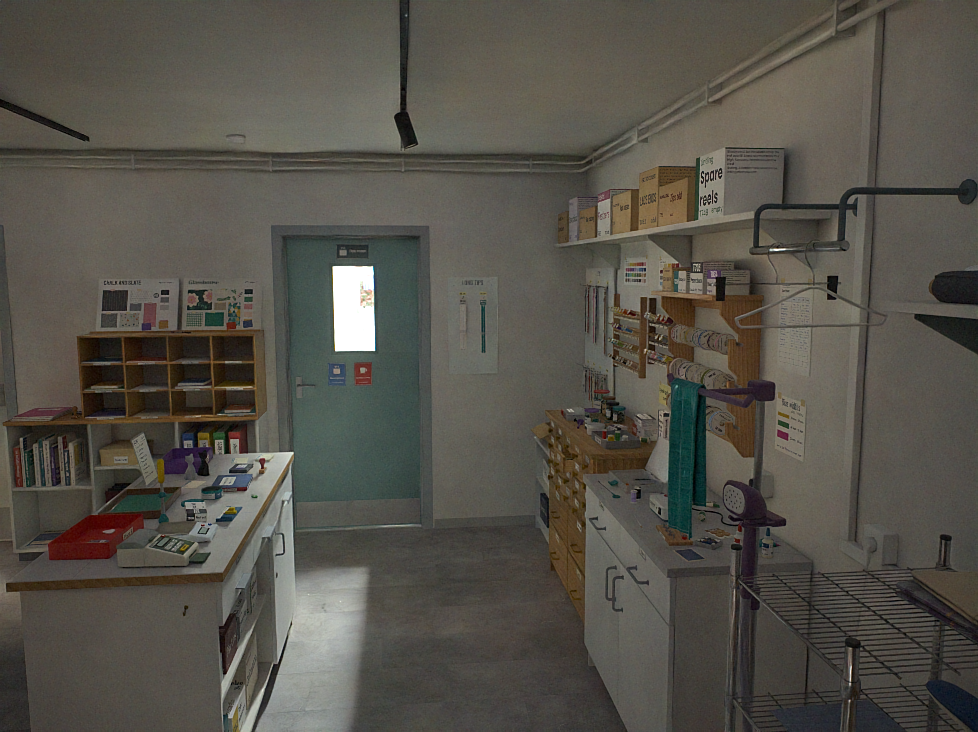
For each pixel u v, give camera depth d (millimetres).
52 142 4538
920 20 1854
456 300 5170
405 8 2210
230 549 2499
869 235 2053
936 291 1537
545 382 5326
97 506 4783
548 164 5149
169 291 4947
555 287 5254
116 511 2878
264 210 4983
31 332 4915
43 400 4972
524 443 5361
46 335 4927
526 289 5234
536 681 3360
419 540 5123
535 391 5326
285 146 4721
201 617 2351
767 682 2412
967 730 1541
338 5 2217
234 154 4922
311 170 4986
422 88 3233
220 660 2571
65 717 2342
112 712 2356
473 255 5166
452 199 5107
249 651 3022
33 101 3446
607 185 4675
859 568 2142
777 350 2584
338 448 5302
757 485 1939
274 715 3112
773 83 2585
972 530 1712
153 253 4939
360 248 5157
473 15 2310
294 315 5162
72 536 2562
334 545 5036
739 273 2695
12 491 4703
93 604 2310
